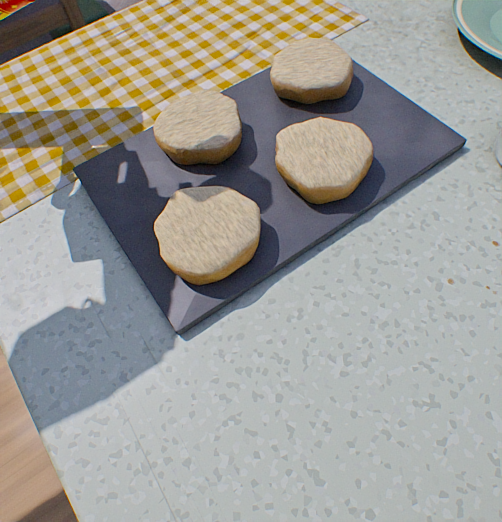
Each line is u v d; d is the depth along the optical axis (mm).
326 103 349
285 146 295
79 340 266
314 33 415
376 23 418
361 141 293
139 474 224
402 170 307
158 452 229
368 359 247
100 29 446
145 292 280
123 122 367
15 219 320
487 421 225
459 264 275
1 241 310
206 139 305
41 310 279
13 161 352
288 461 222
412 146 318
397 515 206
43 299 283
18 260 301
